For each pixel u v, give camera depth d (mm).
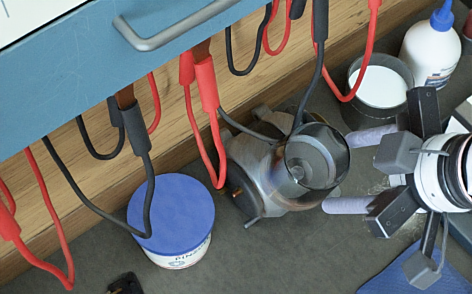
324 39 617
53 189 811
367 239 940
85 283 905
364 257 926
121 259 923
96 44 397
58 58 383
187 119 902
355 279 909
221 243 937
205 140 981
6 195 706
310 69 1037
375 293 883
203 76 542
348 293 899
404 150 550
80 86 415
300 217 958
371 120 989
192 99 873
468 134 525
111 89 439
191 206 877
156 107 777
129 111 512
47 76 388
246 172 871
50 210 746
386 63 1020
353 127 1026
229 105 951
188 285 905
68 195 844
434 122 582
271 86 993
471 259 923
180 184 894
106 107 761
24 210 801
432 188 540
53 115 418
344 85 1077
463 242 921
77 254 926
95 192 882
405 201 560
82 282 905
